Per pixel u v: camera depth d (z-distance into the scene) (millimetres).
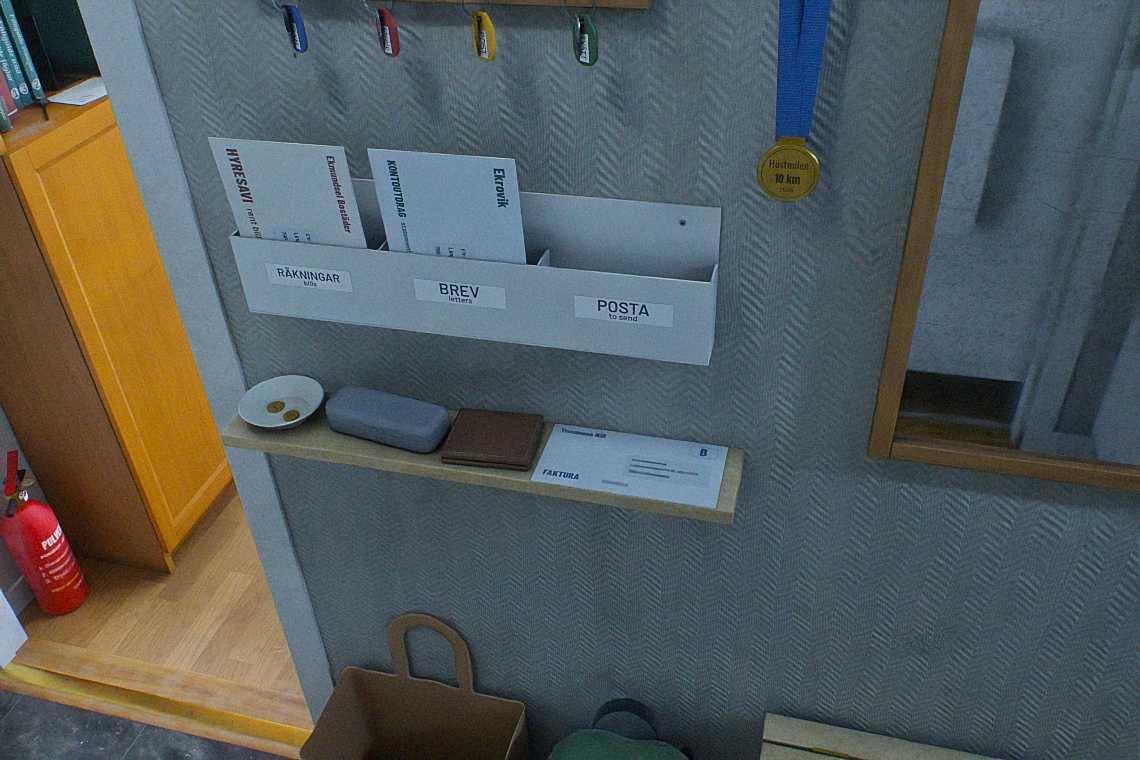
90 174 1912
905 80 884
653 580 1361
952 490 1136
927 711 1370
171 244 1223
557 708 1603
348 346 1255
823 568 1263
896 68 880
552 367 1187
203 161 1144
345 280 1130
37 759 1948
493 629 1524
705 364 1066
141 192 1194
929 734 1397
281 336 1276
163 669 2112
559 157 1020
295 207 1087
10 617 2140
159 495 2233
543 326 1094
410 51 995
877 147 926
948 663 1304
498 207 1015
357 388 1247
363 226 1133
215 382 1350
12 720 2026
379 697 1694
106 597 2293
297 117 1076
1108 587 1159
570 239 1070
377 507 1426
